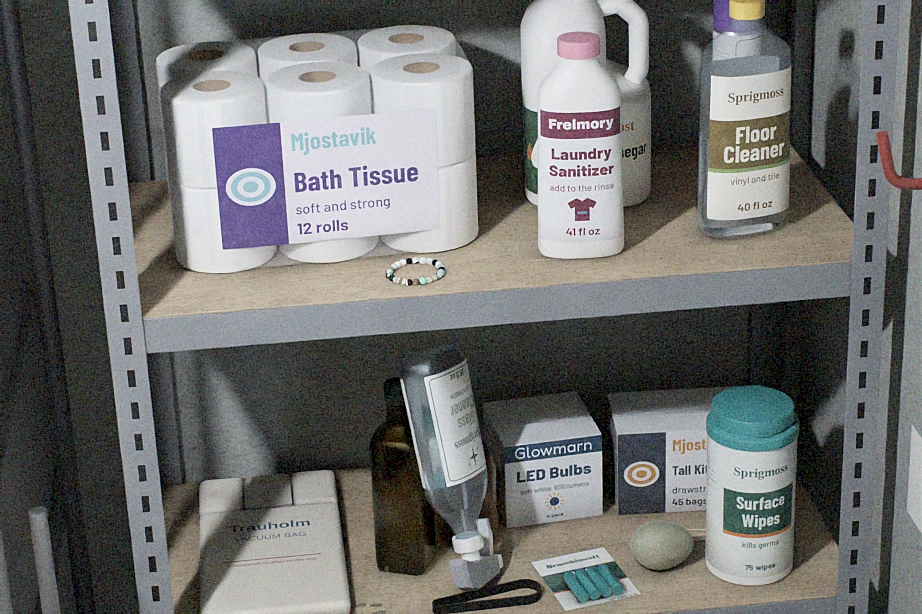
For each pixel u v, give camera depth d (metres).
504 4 2.495
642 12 2.342
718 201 2.255
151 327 2.141
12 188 2.452
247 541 2.493
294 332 2.163
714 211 2.261
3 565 2.067
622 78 2.368
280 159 2.188
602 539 2.515
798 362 2.744
